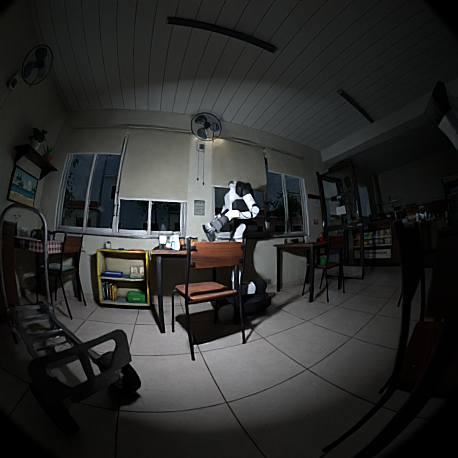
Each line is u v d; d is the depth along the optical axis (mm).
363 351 605
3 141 644
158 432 245
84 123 1908
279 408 394
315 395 415
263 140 2941
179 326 1355
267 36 1127
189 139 2404
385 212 3974
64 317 985
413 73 710
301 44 1142
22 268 1060
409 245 223
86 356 312
